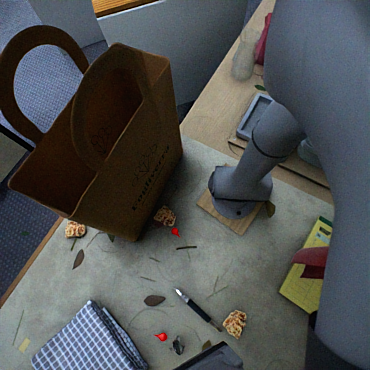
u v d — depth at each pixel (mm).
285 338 464
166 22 1144
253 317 481
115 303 509
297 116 109
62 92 1892
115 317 499
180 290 509
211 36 1297
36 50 2087
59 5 1703
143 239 552
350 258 80
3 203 1591
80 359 421
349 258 80
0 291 1393
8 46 228
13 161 1507
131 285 519
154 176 489
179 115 1733
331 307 88
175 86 1572
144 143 379
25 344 492
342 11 82
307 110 96
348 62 77
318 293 477
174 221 549
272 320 477
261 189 428
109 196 340
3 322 510
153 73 389
